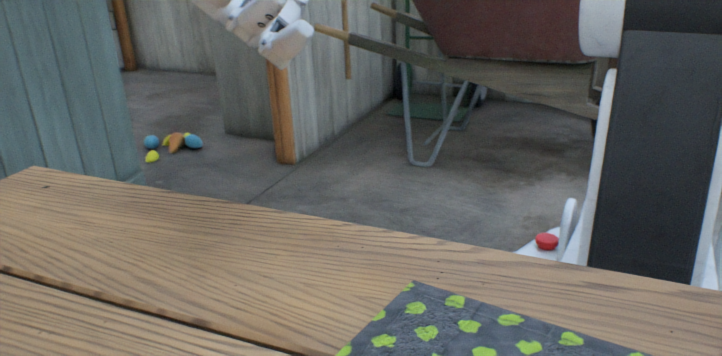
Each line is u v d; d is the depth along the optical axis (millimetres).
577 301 285
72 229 366
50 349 268
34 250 345
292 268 318
